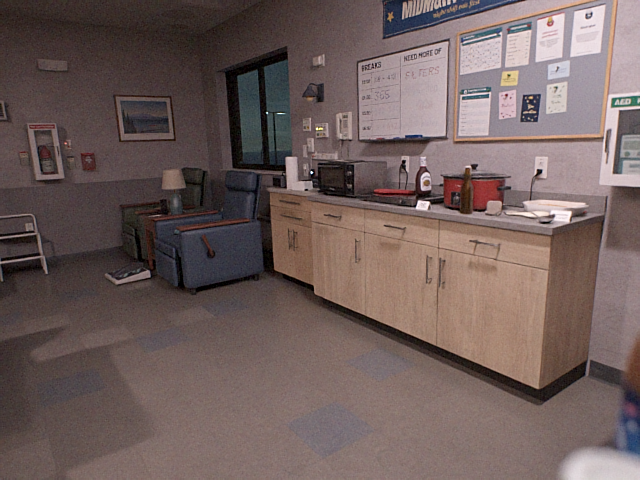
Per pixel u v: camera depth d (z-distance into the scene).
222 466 1.873
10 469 1.900
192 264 3.951
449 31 2.827
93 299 4.024
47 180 5.141
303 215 3.819
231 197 4.581
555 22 2.305
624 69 2.104
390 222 2.810
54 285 4.486
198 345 3.020
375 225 2.927
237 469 1.853
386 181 3.321
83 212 5.410
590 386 2.369
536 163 2.507
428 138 3.049
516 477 1.757
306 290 4.066
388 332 3.112
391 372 2.582
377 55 3.355
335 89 3.806
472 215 2.345
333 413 2.212
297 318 3.425
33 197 5.087
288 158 3.947
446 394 2.342
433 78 2.967
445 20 2.832
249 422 2.164
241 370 2.665
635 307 2.225
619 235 2.232
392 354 2.798
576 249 2.165
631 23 2.054
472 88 2.748
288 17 4.186
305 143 4.286
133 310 3.716
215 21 5.222
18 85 4.845
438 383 2.449
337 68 3.743
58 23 4.965
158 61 5.634
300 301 3.790
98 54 5.238
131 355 2.908
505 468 1.806
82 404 2.367
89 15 4.825
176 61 5.760
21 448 2.032
